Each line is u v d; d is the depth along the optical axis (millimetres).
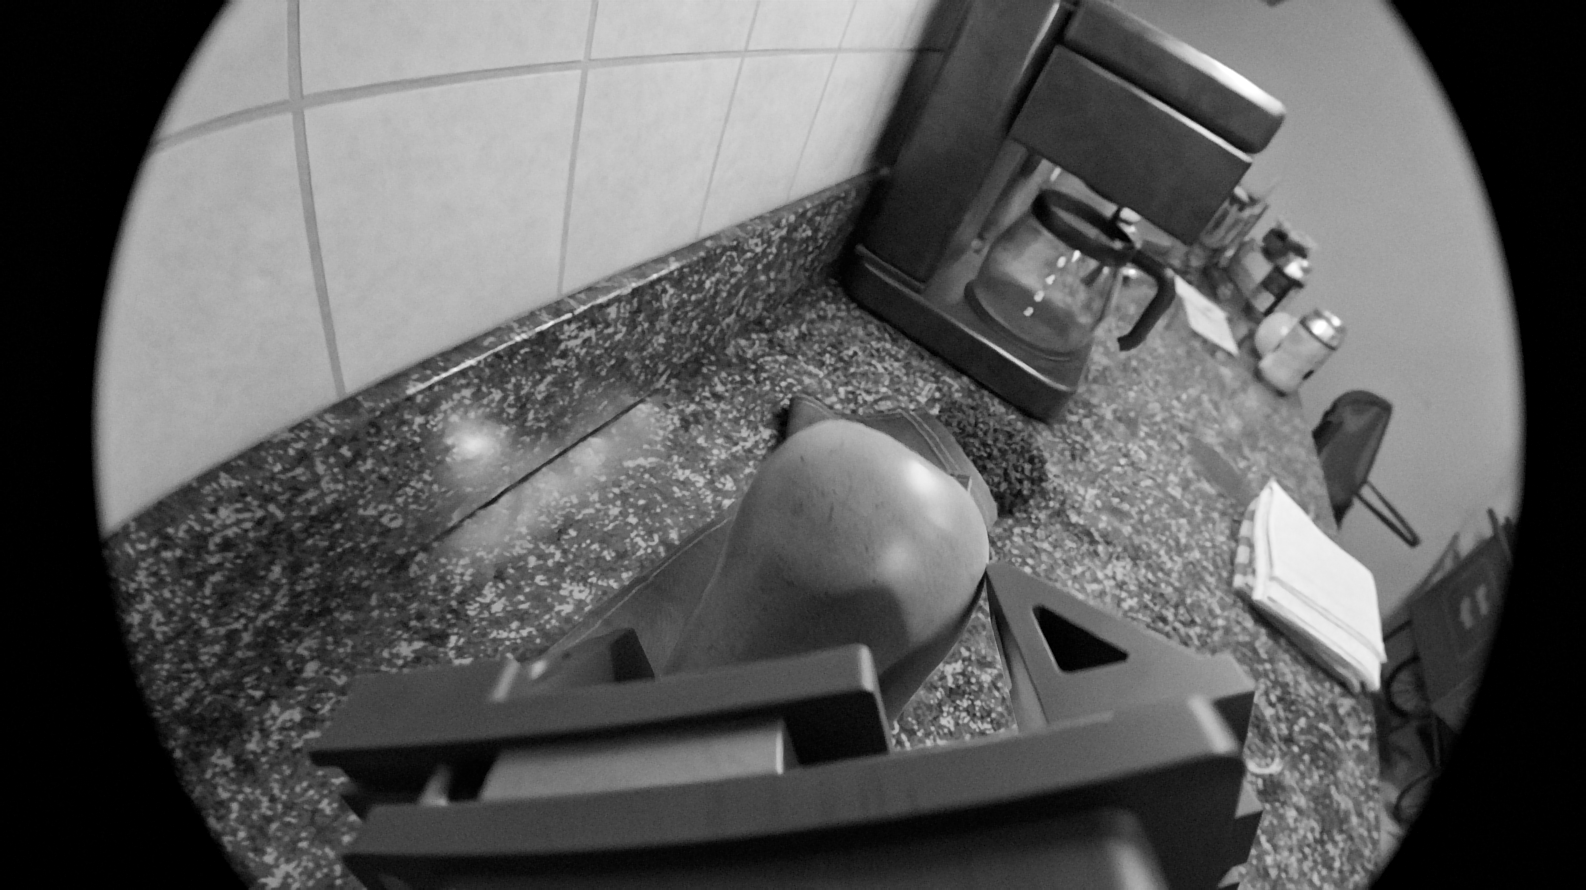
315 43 139
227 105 128
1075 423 584
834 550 117
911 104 561
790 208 453
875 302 578
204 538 175
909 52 484
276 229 159
